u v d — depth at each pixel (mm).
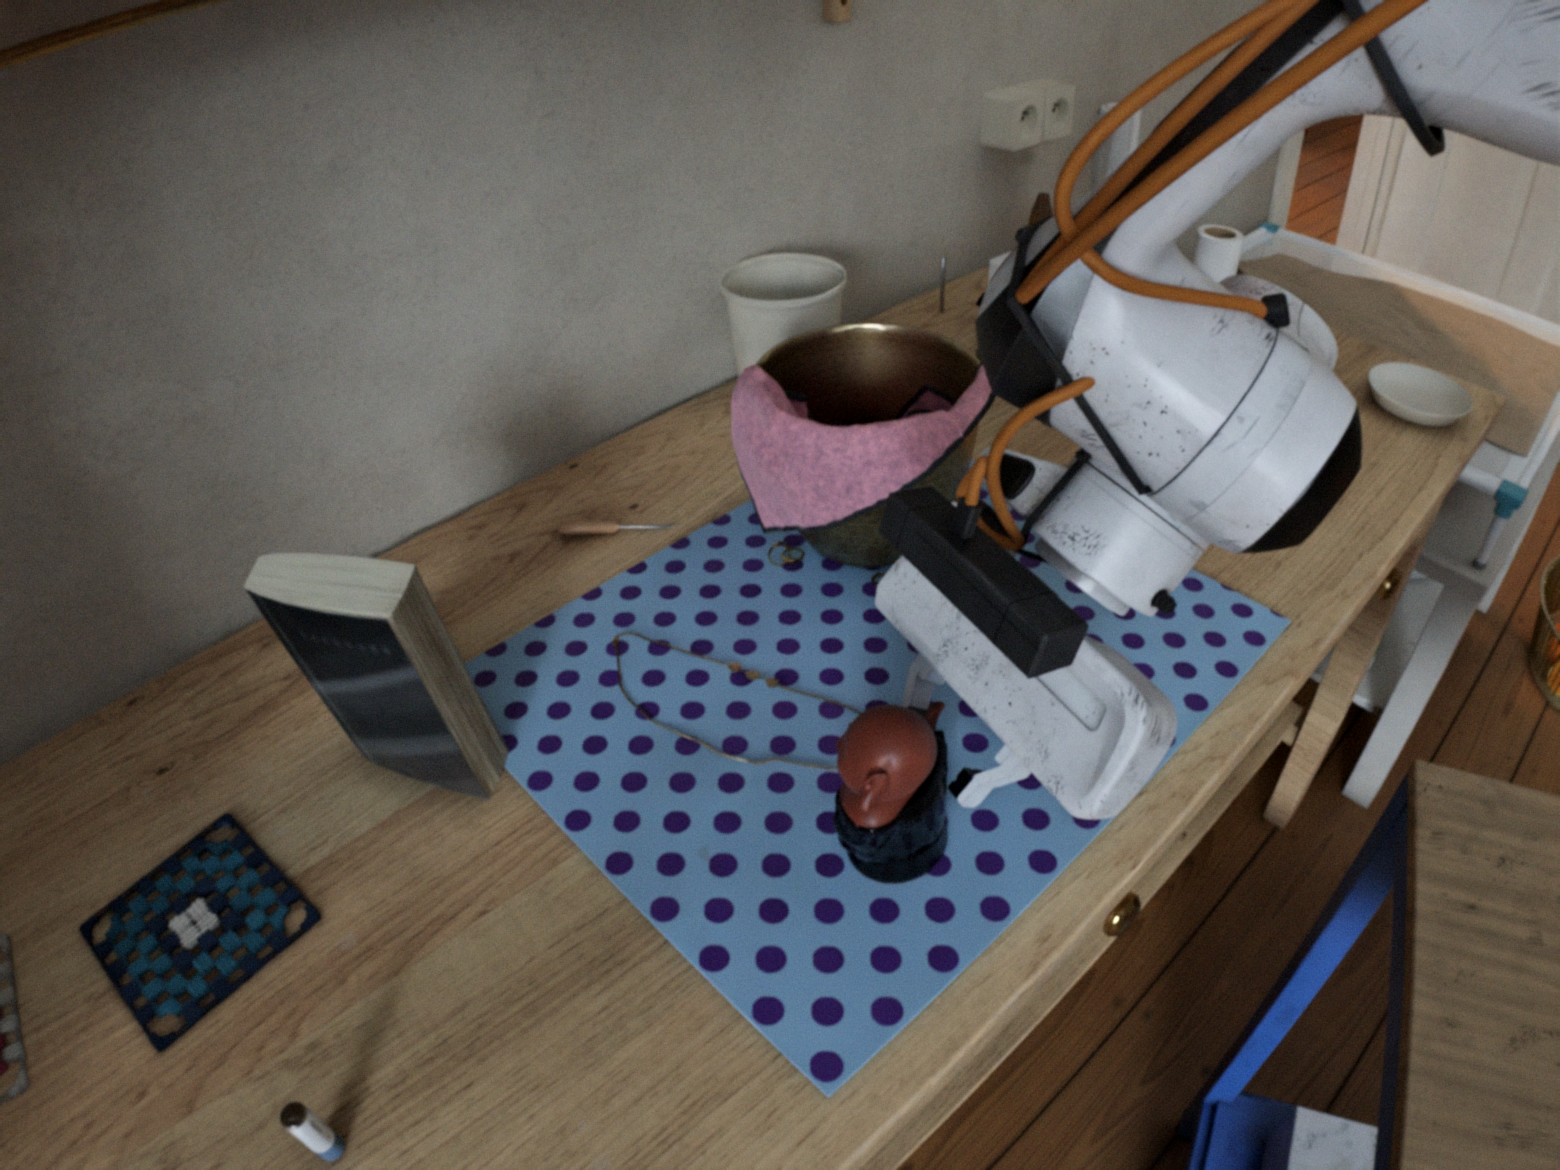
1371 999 1215
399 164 696
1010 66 1113
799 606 748
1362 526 795
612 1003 514
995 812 595
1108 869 561
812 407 806
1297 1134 872
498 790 630
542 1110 468
